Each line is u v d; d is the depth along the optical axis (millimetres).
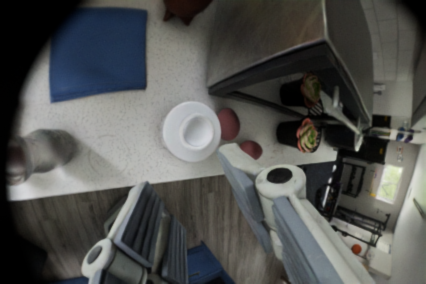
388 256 2217
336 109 165
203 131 233
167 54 225
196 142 230
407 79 503
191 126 219
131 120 224
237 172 55
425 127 454
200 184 1353
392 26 249
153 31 191
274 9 123
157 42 205
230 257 1908
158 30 196
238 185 51
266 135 459
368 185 3824
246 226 1943
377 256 2297
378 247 2567
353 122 378
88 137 180
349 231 3347
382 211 3460
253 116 406
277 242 56
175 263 65
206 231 1529
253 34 158
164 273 55
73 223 687
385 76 585
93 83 156
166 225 82
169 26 204
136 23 160
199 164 340
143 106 231
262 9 136
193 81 277
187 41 238
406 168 2845
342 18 108
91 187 199
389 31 278
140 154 251
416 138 1954
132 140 235
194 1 146
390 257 2173
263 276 2820
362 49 191
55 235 586
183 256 78
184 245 85
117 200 904
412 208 2085
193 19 225
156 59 216
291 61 128
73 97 143
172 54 231
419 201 1801
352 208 4284
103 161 207
